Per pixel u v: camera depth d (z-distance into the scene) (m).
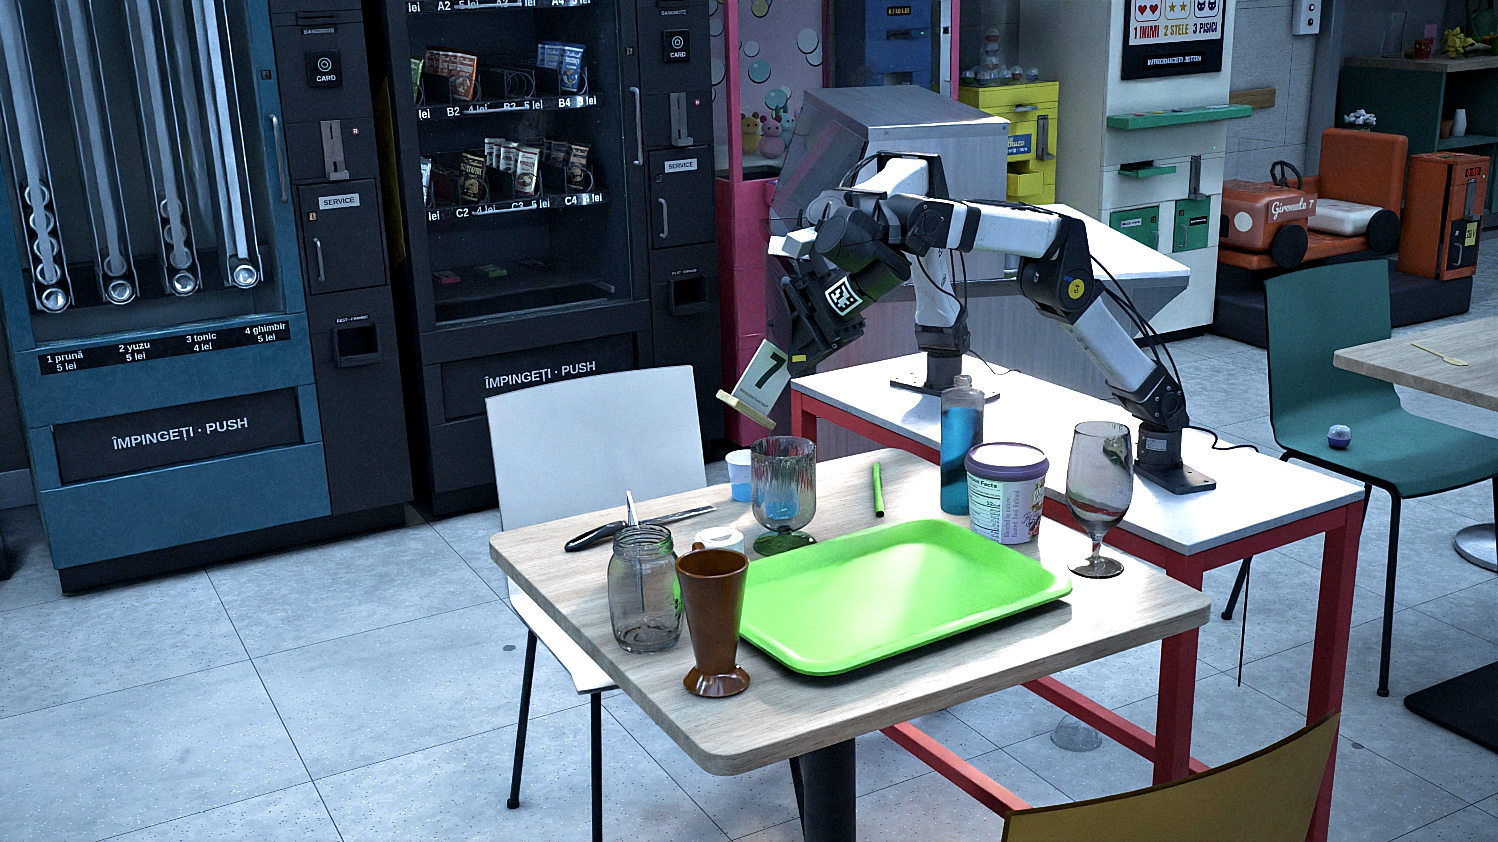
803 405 2.639
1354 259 6.295
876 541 1.972
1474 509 3.999
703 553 1.618
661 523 2.085
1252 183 5.818
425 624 3.498
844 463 2.303
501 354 4.046
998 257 3.270
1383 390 3.360
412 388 4.054
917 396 2.539
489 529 4.061
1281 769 1.377
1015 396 2.523
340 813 2.737
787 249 1.865
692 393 2.648
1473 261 5.926
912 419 2.418
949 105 3.503
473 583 3.717
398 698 3.154
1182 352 5.569
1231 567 3.680
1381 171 5.930
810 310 1.879
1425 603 3.455
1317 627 2.141
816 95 3.819
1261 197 5.575
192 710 3.129
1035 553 1.947
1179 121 5.249
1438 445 3.166
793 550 1.924
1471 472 3.033
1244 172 6.433
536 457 2.548
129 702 3.170
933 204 1.819
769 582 1.873
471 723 3.043
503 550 2.008
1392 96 7.303
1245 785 1.351
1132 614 1.765
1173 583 1.846
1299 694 3.062
